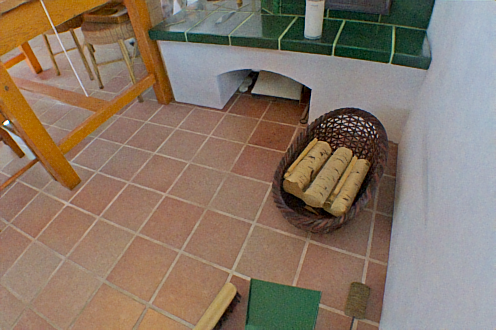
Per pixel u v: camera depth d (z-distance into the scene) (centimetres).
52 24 85.0
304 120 138.7
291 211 86.1
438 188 59.2
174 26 128.3
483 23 48.2
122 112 159.6
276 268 88.5
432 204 60.5
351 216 82.7
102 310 83.5
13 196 121.5
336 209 89.0
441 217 53.3
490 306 28.7
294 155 106.3
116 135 145.0
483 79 46.1
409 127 105.6
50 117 165.5
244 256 92.3
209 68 135.1
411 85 101.3
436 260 49.9
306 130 104.7
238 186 113.3
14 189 124.6
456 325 35.2
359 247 90.4
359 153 110.6
